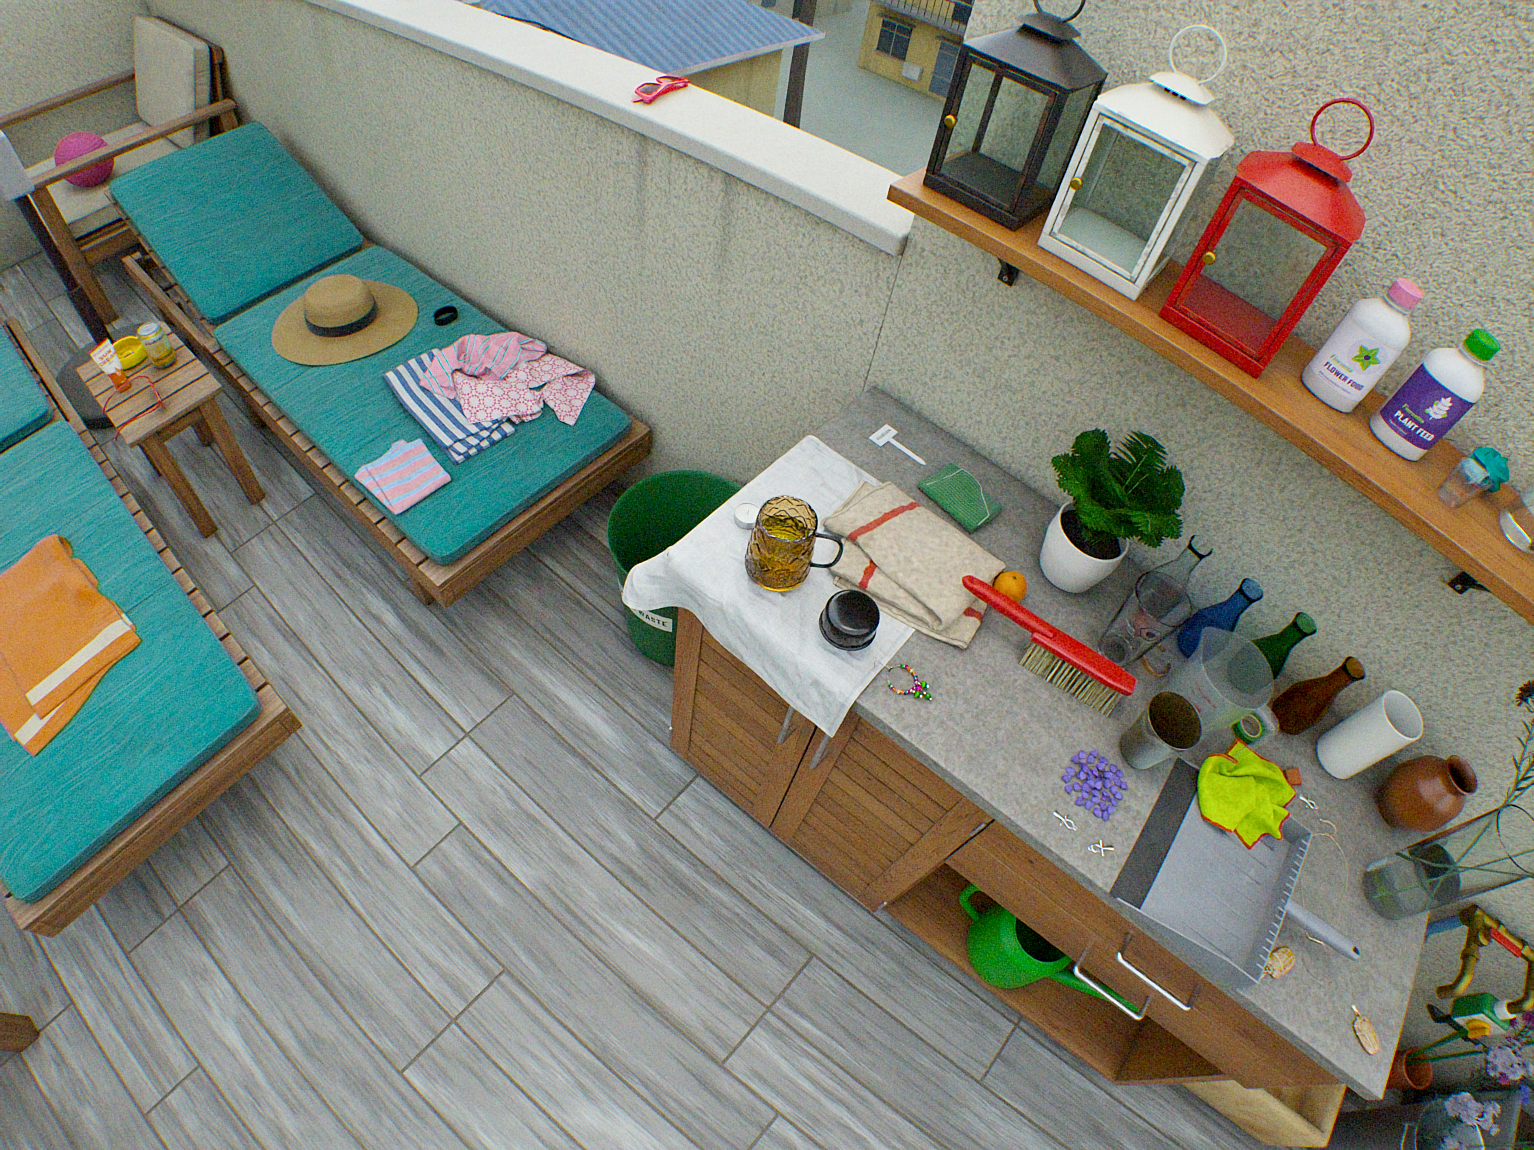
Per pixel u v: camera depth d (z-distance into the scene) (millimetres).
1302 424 719
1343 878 934
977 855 1101
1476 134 576
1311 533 967
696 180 1312
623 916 1561
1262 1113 1300
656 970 1507
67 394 2085
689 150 1250
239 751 1320
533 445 1749
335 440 1693
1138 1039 1406
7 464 1537
